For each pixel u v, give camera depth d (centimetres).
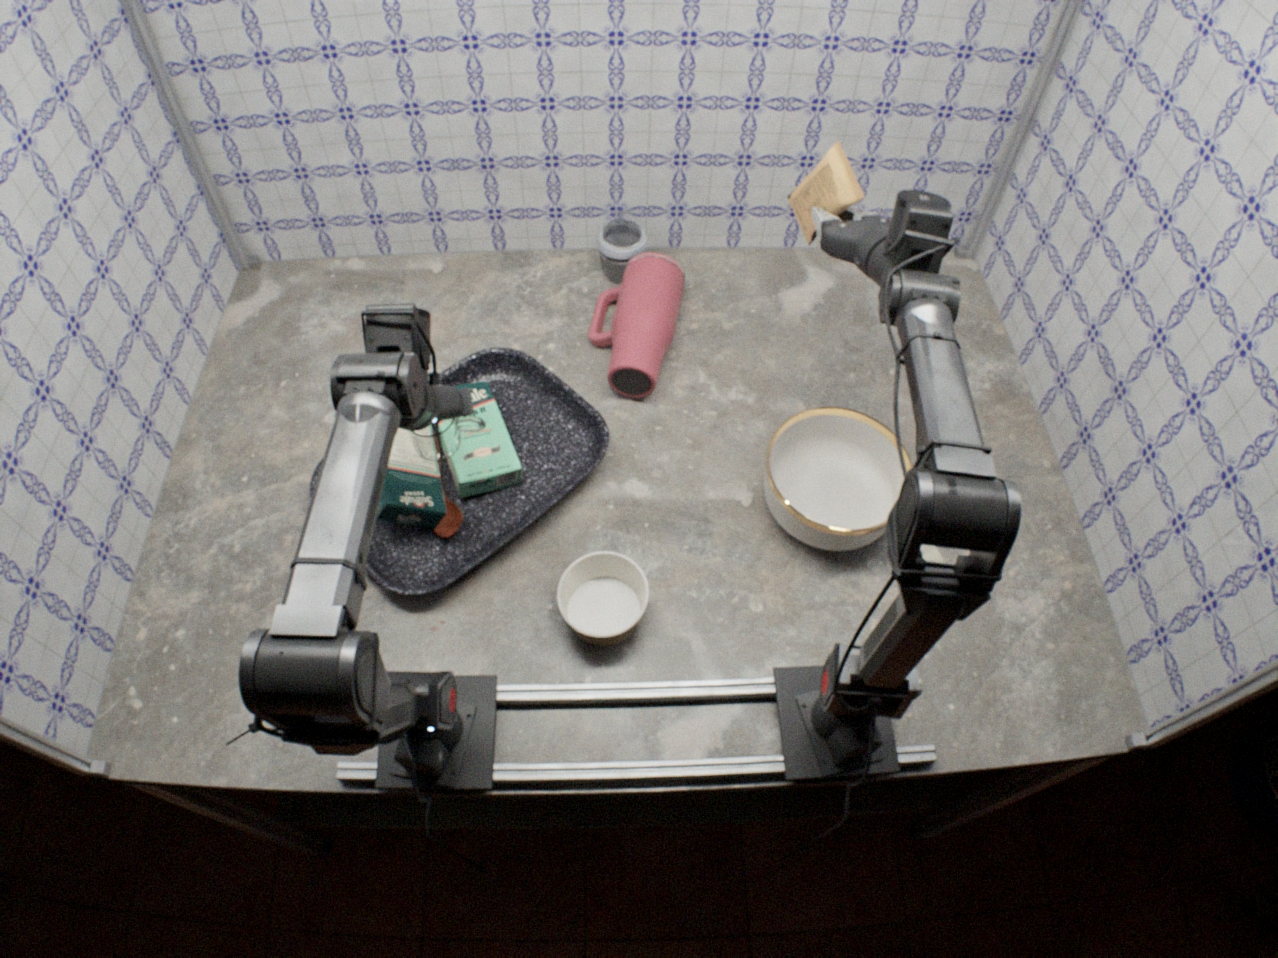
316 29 101.6
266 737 90.6
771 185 128.5
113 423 97.8
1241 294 74.9
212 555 104.2
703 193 129.7
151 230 106.1
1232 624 77.3
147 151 103.5
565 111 115.7
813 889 156.5
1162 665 89.5
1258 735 160.9
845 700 77.8
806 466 112.6
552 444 115.2
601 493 110.9
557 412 118.1
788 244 139.5
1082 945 147.7
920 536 57.9
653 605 101.5
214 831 159.6
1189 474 85.0
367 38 103.6
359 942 148.7
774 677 93.6
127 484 101.0
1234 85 72.0
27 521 79.8
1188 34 77.9
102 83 90.8
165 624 98.3
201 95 108.3
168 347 112.1
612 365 114.7
